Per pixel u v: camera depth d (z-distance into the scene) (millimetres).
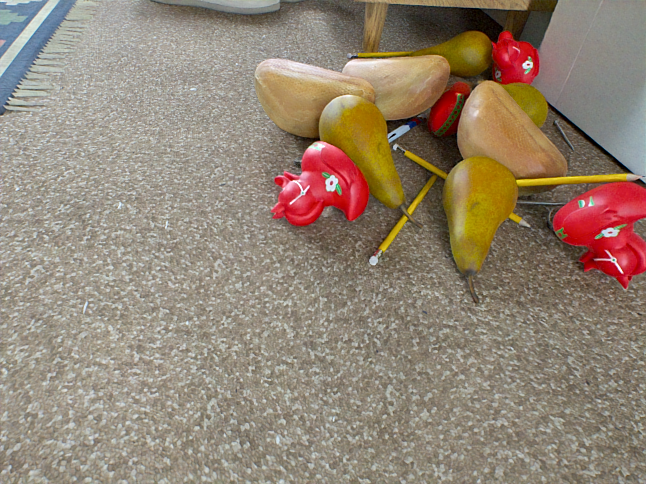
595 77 662
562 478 322
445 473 316
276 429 327
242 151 577
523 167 505
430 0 756
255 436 322
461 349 392
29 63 680
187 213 483
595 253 455
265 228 478
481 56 767
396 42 909
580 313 436
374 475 311
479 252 445
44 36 751
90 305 387
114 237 447
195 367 355
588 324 427
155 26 845
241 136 602
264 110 595
